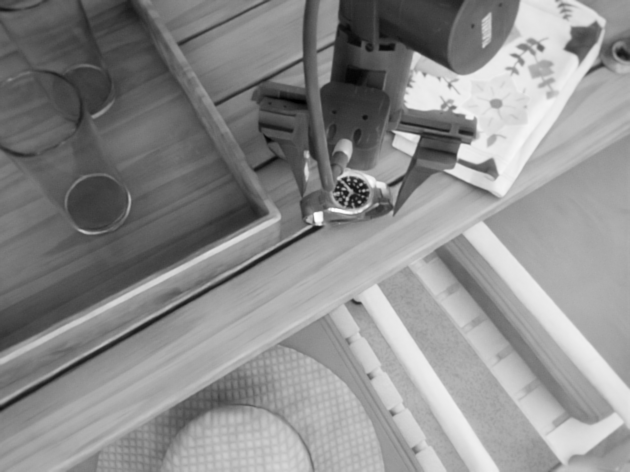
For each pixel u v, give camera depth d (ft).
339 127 1.290
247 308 1.770
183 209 1.834
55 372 1.718
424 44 1.229
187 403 2.517
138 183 1.858
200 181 1.862
